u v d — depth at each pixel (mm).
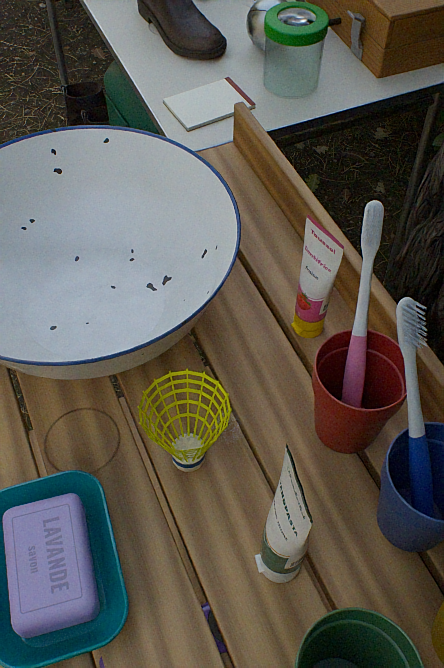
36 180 609
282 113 895
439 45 935
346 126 1020
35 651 421
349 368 475
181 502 487
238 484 495
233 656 426
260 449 512
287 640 432
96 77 2194
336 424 468
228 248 534
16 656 415
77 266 618
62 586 418
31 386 546
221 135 867
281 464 505
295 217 638
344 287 588
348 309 593
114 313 585
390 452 433
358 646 399
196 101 901
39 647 424
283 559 408
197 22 959
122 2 1068
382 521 458
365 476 499
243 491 492
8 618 432
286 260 628
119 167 615
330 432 486
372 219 427
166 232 614
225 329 580
